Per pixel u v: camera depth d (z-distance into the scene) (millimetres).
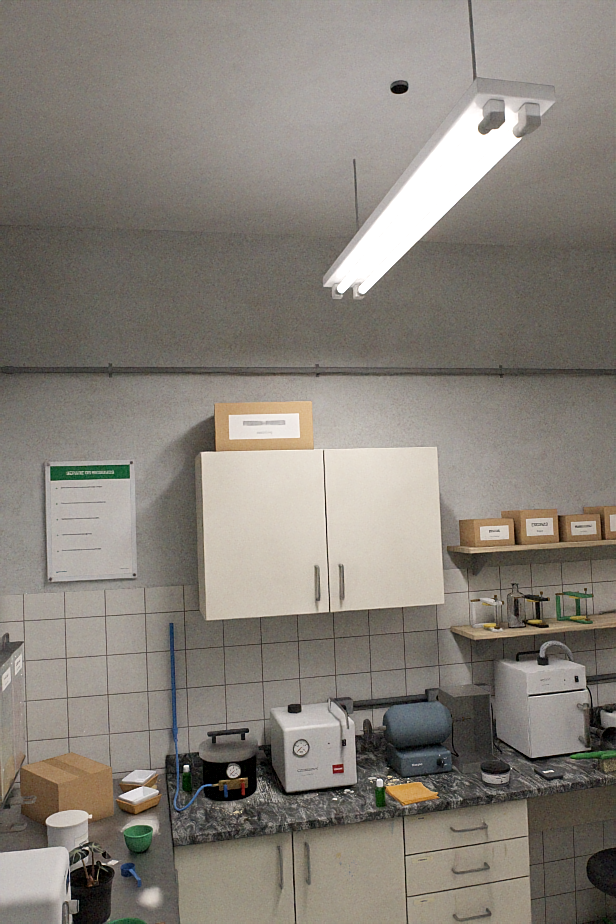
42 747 2774
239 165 2472
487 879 2527
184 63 1883
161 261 3005
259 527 2692
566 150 2440
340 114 2169
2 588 2789
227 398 3027
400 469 2825
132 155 2367
